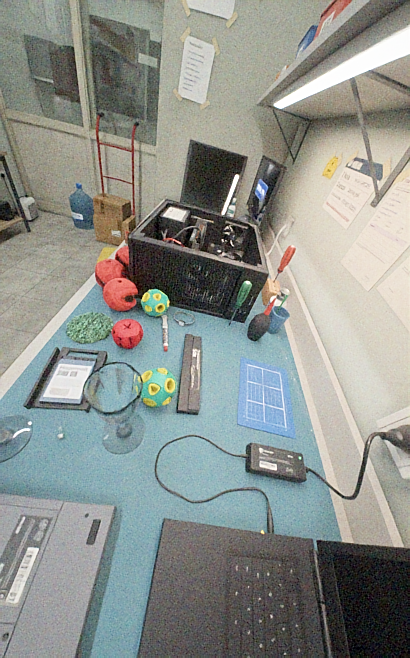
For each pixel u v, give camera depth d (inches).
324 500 14.14
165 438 14.69
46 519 9.82
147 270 21.65
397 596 7.98
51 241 86.62
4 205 75.64
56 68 73.85
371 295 16.83
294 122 41.80
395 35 7.15
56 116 81.18
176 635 8.41
